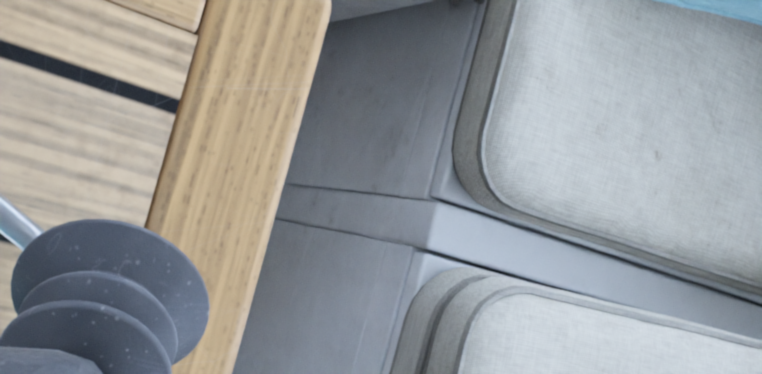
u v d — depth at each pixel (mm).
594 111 771
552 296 697
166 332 114
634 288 891
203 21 310
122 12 294
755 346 819
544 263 832
